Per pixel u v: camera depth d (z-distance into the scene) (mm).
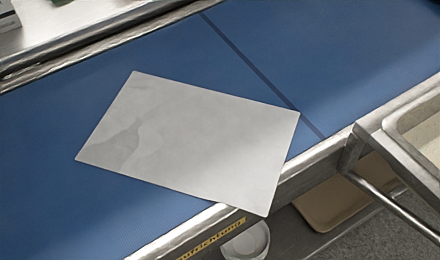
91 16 805
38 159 664
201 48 805
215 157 657
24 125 704
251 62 780
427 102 624
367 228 1491
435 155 623
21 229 595
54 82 761
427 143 636
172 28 841
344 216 1235
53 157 665
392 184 1294
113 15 808
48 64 780
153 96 735
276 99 726
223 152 662
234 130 687
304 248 1206
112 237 585
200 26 843
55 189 632
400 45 796
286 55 788
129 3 826
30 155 669
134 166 650
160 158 658
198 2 878
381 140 585
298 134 681
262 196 607
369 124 602
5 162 662
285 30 829
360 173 1336
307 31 826
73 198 622
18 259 570
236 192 613
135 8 823
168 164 651
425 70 756
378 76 751
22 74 766
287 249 1206
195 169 644
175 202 614
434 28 821
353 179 691
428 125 655
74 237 586
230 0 889
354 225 1246
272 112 707
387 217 1514
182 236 576
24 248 579
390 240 1464
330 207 1269
